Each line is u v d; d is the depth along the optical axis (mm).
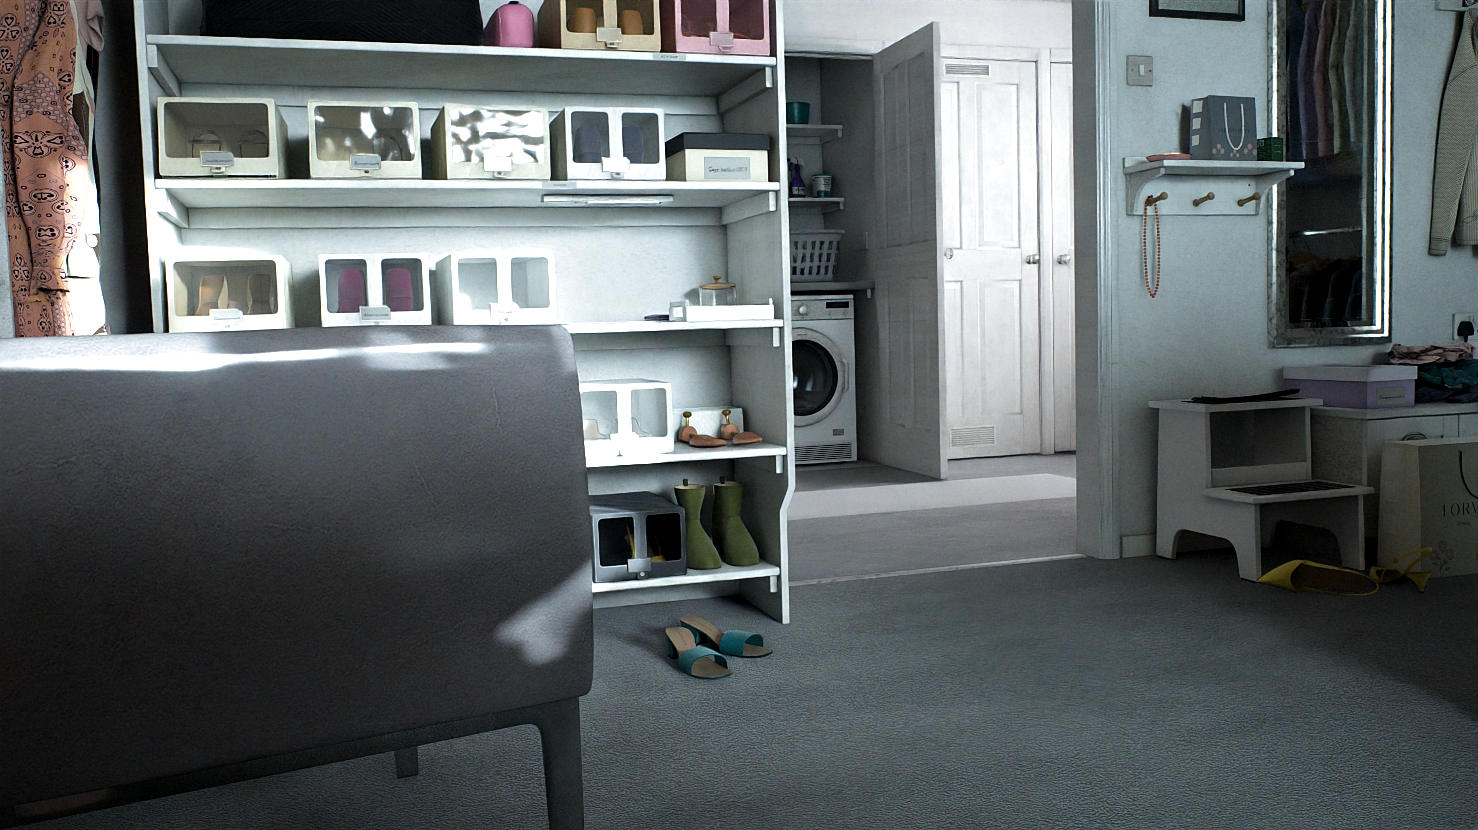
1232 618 2906
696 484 3145
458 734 1376
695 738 2176
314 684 1274
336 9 2558
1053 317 6406
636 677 2566
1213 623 2865
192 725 1215
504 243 3080
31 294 2300
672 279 3215
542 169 2692
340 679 1288
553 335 1400
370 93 2944
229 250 2890
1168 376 3691
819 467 6158
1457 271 4000
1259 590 3186
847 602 3192
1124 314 3631
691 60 2766
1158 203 3621
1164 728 2153
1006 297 6320
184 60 2596
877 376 6245
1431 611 2912
